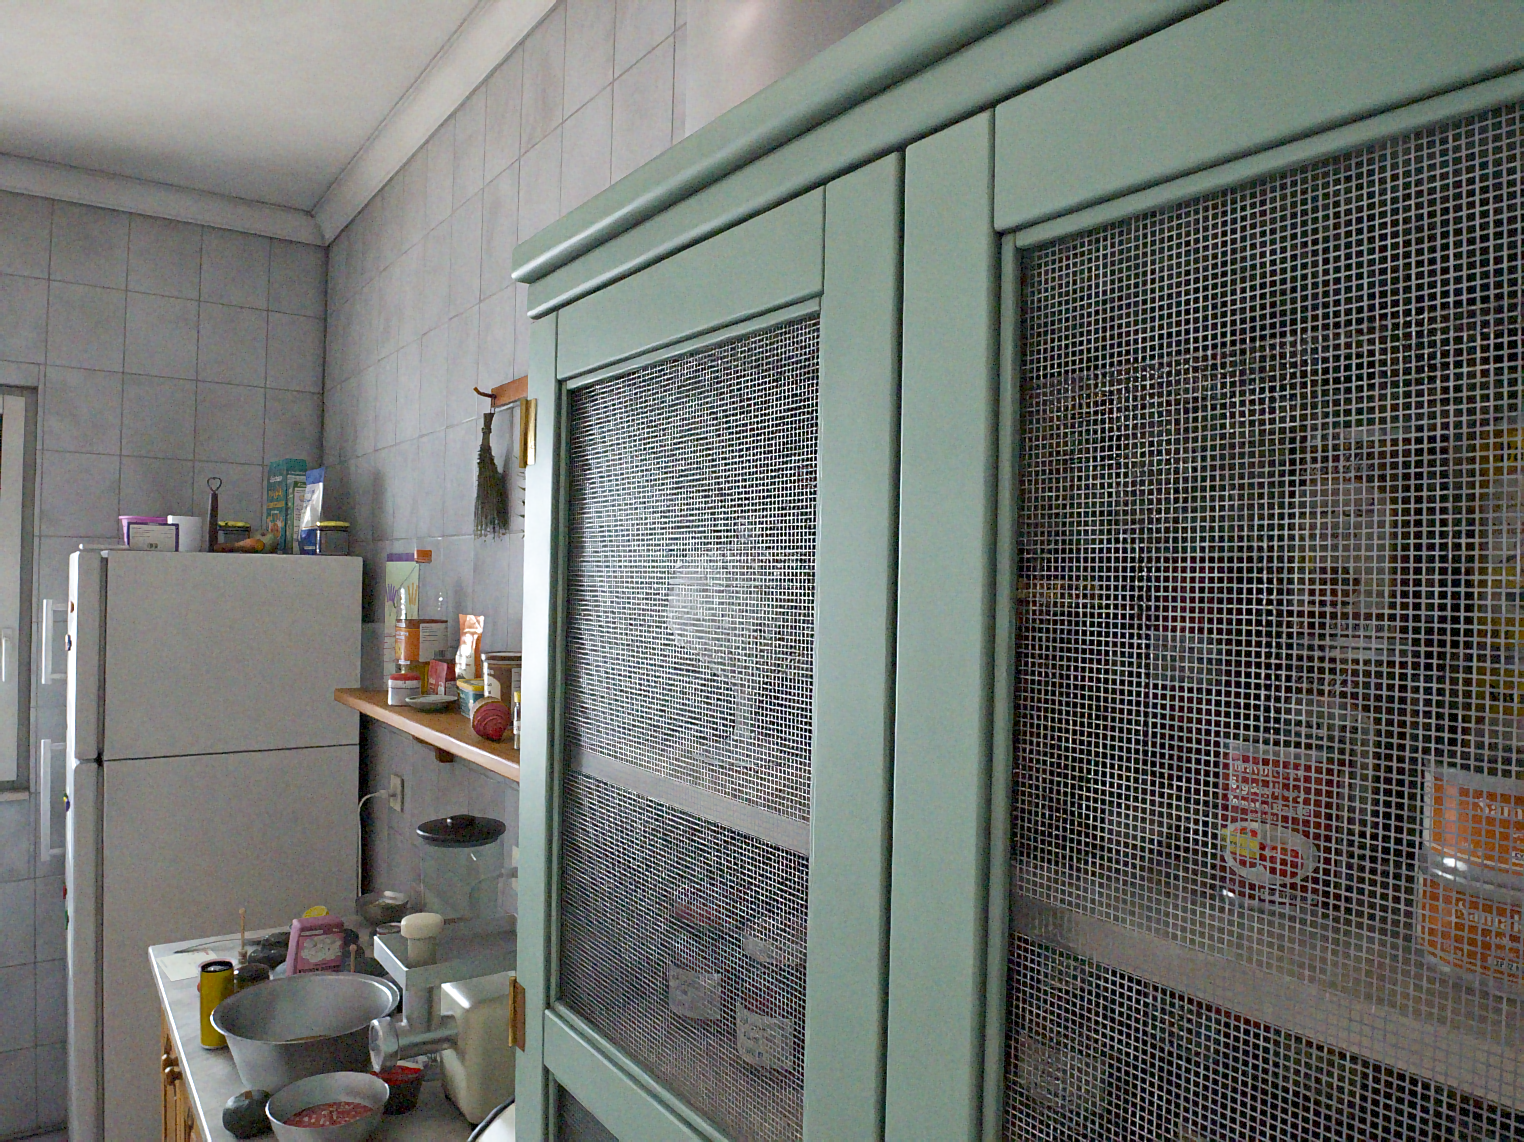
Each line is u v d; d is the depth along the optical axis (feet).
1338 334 2.409
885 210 1.615
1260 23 1.117
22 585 9.805
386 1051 4.686
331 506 10.790
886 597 1.597
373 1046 4.753
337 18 7.029
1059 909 1.365
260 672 8.609
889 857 1.595
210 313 10.580
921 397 1.542
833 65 1.653
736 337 1.994
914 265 1.559
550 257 2.565
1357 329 2.373
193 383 10.497
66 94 8.158
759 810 2.066
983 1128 1.432
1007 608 1.423
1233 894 1.478
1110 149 1.277
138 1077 8.080
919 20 1.492
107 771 7.966
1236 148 1.142
